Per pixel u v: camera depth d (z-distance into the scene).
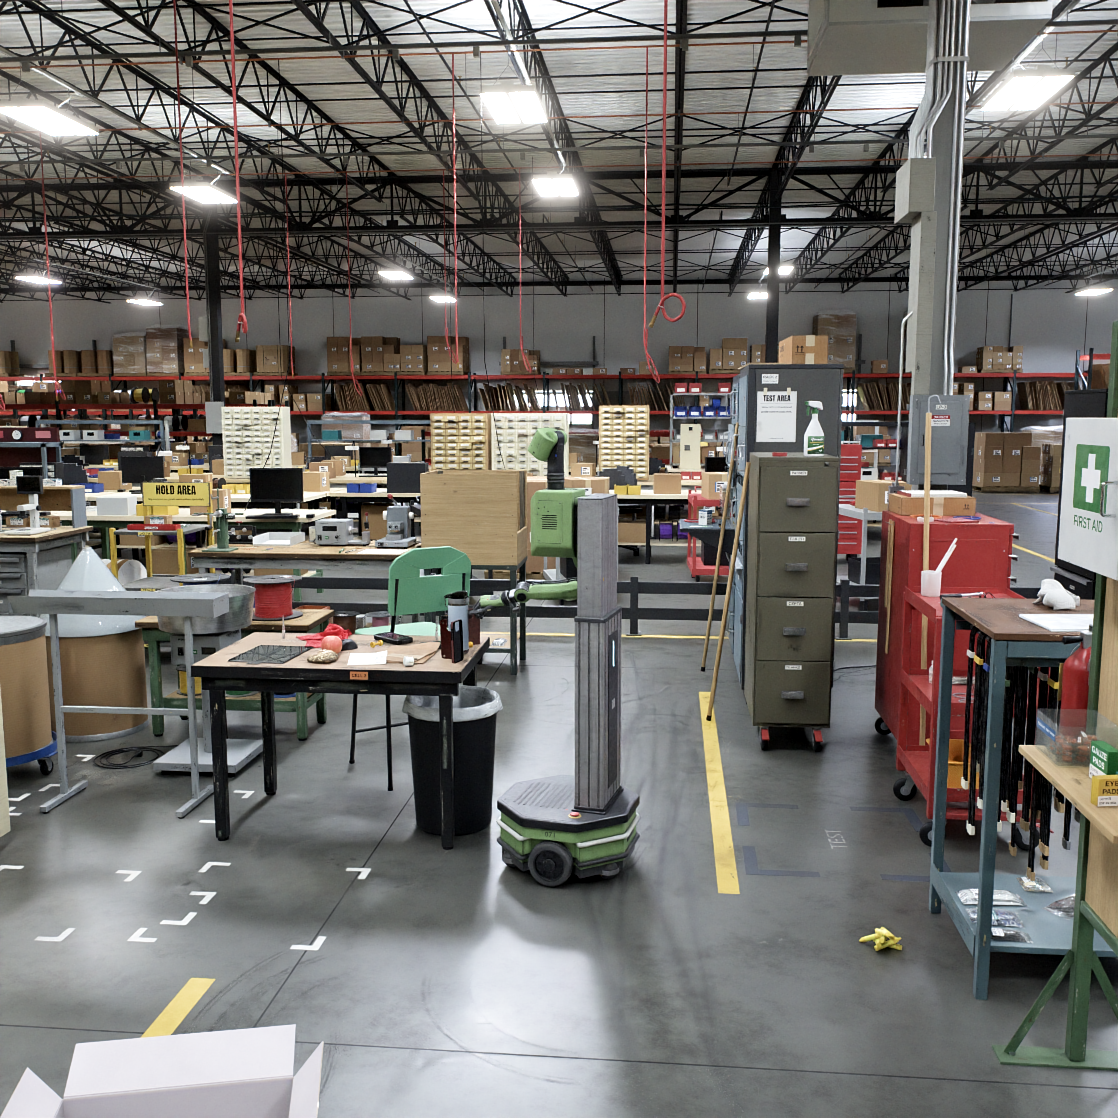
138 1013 3.114
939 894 3.608
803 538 5.347
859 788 4.976
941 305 7.403
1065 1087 2.770
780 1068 2.851
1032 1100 2.718
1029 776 3.345
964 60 7.158
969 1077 2.812
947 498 5.398
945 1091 2.754
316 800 4.826
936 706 4.186
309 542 7.579
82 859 4.189
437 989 3.243
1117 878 2.607
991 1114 2.663
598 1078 2.809
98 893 3.892
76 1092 2.480
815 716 5.459
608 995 3.209
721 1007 3.144
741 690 6.734
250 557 7.027
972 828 3.491
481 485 6.968
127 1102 2.494
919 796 4.872
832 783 5.043
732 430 7.180
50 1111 2.408
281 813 4.669
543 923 3.662
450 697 4.195
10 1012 3.120
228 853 4.245
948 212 7.320
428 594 4.951
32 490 7.593
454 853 4.244
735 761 5.362
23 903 3.813
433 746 4.351
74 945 3.512
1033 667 3.304
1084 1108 2.686
